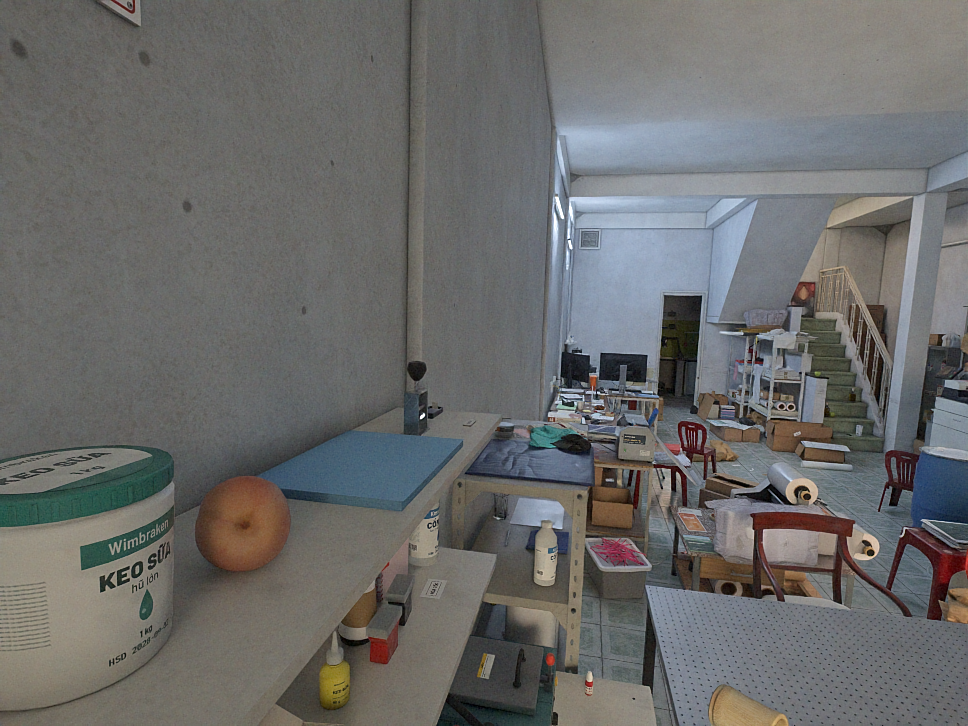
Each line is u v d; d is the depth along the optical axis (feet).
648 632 6.359
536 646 4.533
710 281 32.330
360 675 2.598
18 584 0.912
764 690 4.694
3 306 1.266
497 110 7.186
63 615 0.947
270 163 2.268
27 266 1.315
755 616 5.851
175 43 1.731
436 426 3.354
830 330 28.729
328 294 2.830
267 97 2.223
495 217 7.459
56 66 1.358
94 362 1.507
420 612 3.150
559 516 7.166
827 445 22.133
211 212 1.935
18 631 0.924
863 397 25.383
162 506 1.093
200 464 1.948
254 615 1.270
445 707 3.911
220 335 2.017
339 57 2.811
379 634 2.638
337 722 2.301
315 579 1.445
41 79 1.324
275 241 2.333
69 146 1.403
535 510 7.355
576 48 11.892
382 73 3.370
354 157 3.046
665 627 5.594
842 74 12.182
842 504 16.989
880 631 5.640
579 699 4.553
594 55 12.089
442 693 2.494
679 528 10.752
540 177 13.093
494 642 4.570
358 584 1.430
